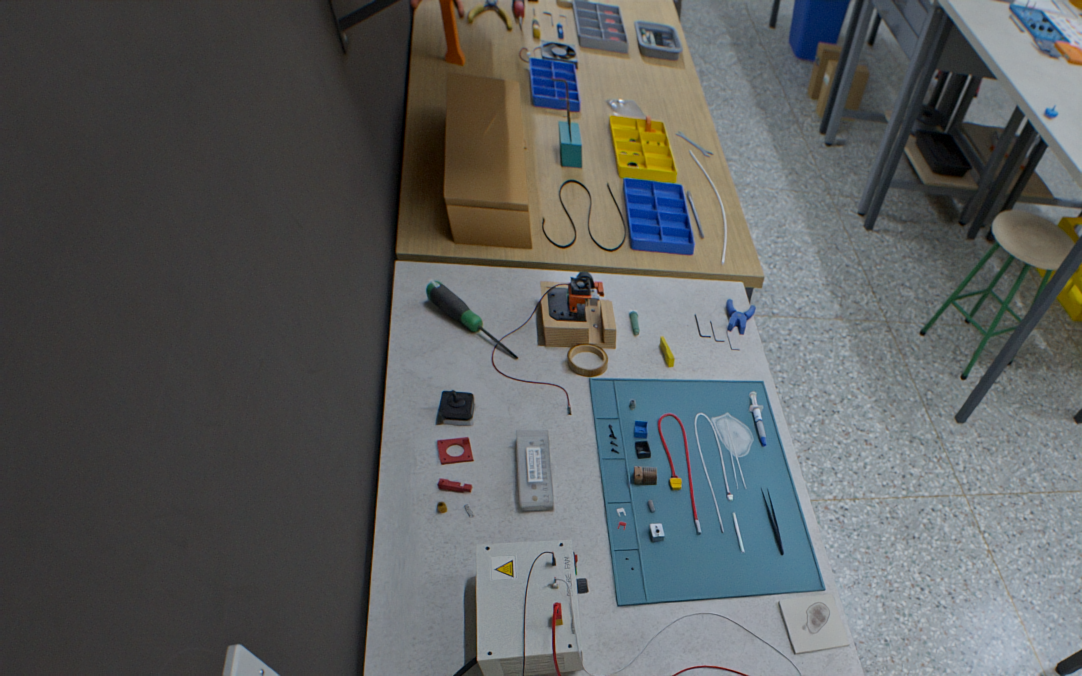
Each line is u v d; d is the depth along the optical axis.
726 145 2.849
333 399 0.676
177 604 0.377
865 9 2.579
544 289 0.959
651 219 1.157
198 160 0.444
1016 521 2.049
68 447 0.303
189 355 0.412
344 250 0.759
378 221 0.935
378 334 0.880
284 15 0.631
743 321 1.048
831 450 2.039
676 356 0.998
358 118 0.874
